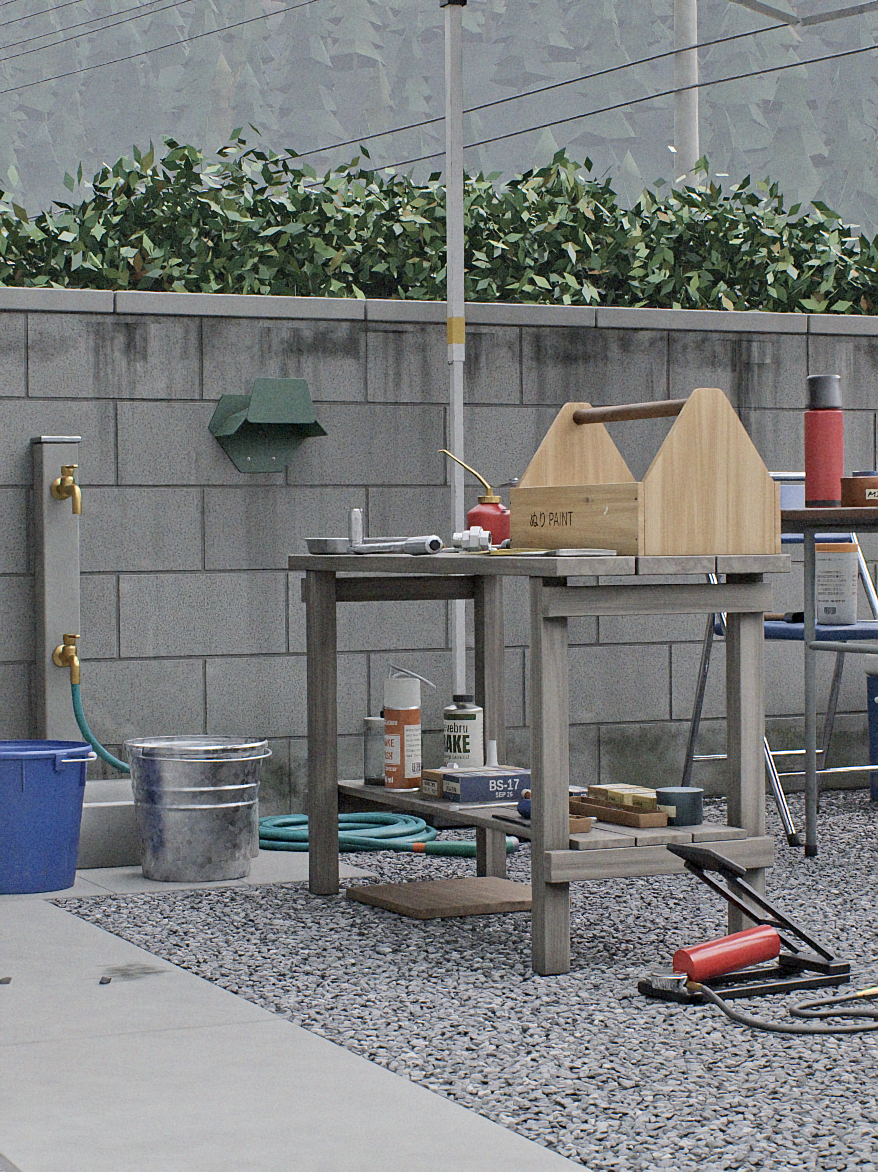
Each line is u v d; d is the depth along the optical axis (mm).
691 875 4732
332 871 4518
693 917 4218
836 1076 2999
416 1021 3348
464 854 5005
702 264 9465
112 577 5475
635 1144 2668
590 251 9029
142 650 5506
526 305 5876
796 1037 3207
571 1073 3014
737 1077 2980
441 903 4272
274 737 5640
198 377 5551
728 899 3581
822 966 3578
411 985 3623
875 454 6297
